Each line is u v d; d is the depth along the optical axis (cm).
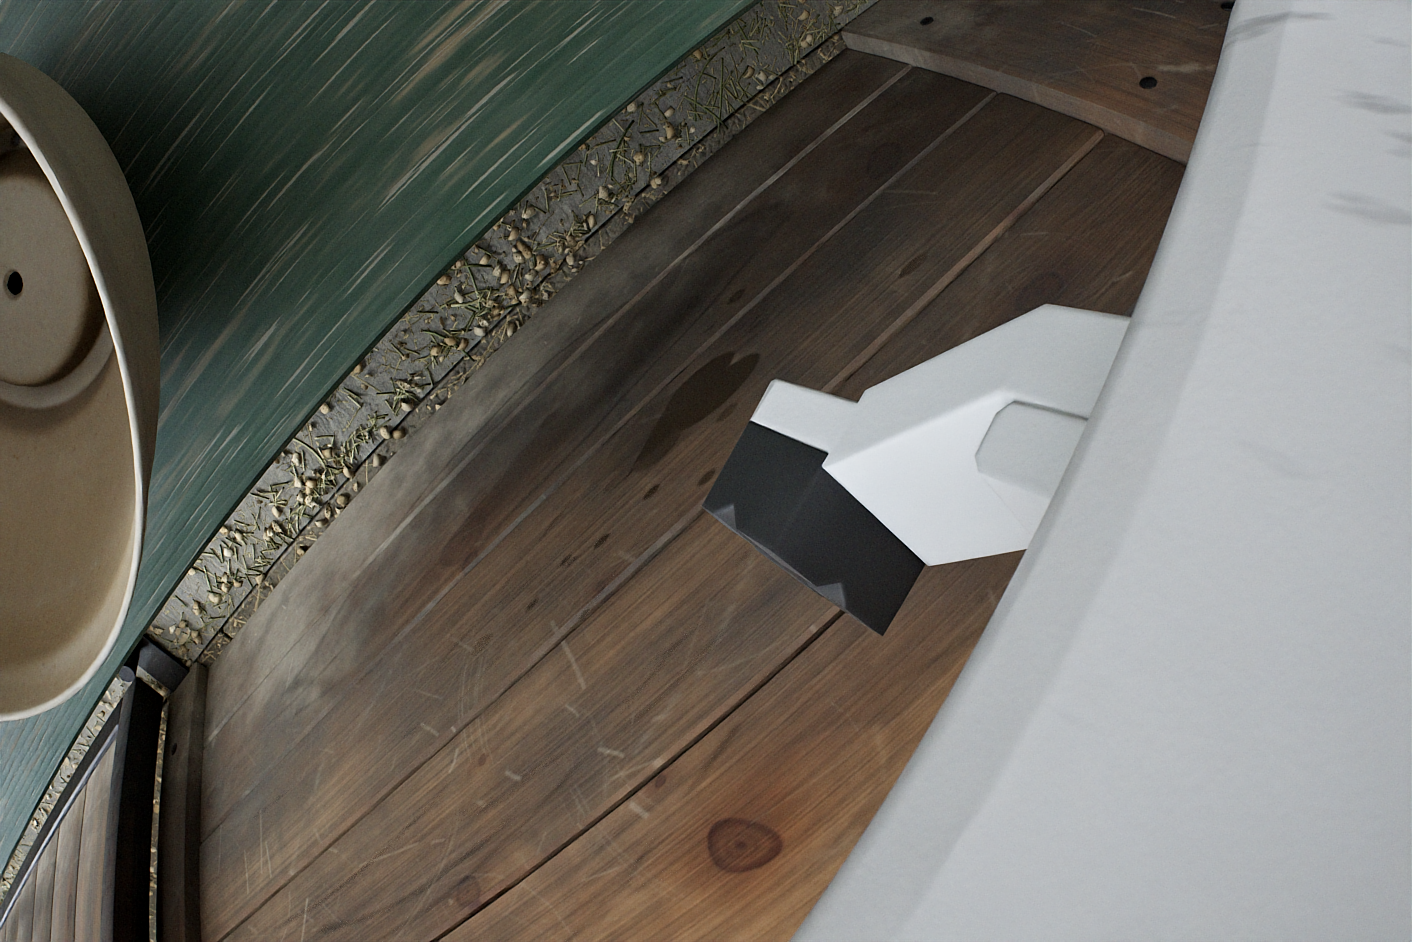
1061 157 54.1
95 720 79.1
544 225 80.4
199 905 58.1
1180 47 50.8
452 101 22.1
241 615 84.0
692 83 79.6
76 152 10.9
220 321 21.7
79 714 24.4
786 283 62.7
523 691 52.2
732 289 66.4
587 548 57.1
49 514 17.5
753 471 7.8
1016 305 48.5
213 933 54.4
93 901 55.0
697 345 64.4
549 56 22.7
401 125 21.7
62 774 79.1
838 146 71.3
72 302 17.4
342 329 23.8
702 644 46.7
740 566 48.7
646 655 48.5
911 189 61.4
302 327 23.1
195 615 81.0
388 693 60.1
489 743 51.0
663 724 44.7
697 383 61.3
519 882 43.0
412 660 60.8
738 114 83.3
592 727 47.3
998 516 6.9
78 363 19.0
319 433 79.4
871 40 78.0
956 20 70.8
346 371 24.6
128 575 13.8
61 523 17.4
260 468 24.5
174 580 24.5
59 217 16.0
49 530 17.2
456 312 80.6
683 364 64.0
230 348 22.2
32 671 14.1
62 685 13.9
